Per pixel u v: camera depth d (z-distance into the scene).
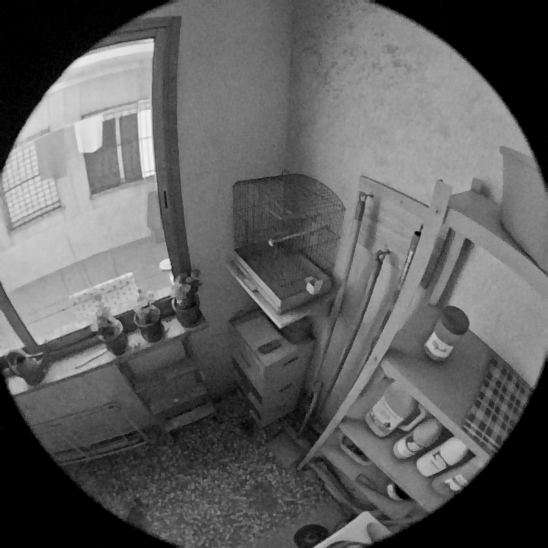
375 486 0.711
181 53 0.558
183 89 0.647
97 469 1.089
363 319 0.944
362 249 0.850
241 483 1.253
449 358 0.483
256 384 1.275
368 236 0.784
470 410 0.362
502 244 0.235
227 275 1.192
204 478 1.253
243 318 1.331
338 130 0.749
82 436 1.118
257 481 1.273
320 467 1.064
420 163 0.560
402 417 0.567
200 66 0.623
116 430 1.205
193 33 0.526
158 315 0.987
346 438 0.944
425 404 0.416
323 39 0.598
